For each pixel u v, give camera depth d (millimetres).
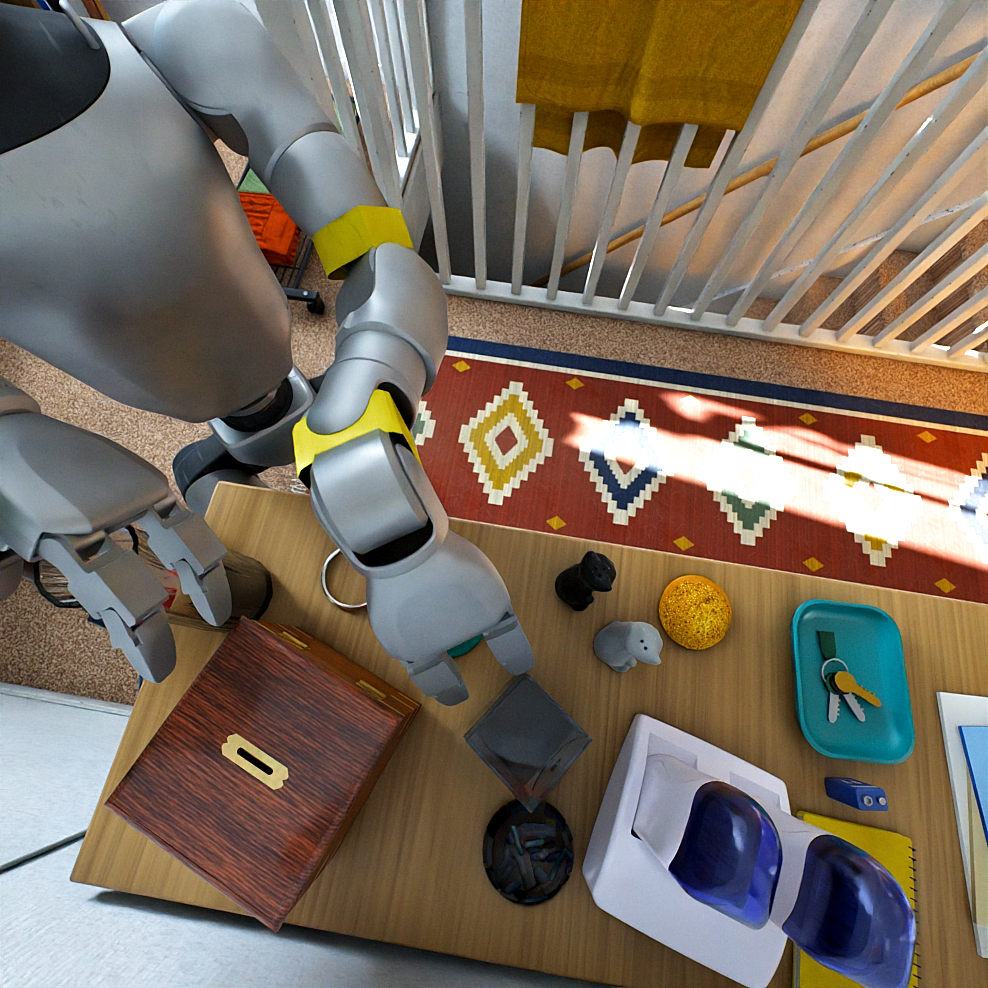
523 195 1254
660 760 428
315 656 419
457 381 1519
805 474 1441
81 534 265
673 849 333
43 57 284
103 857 448
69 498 264
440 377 1522
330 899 441
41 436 279
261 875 340
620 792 431
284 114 326
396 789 470
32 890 446
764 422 1493
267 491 562
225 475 664
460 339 1567
